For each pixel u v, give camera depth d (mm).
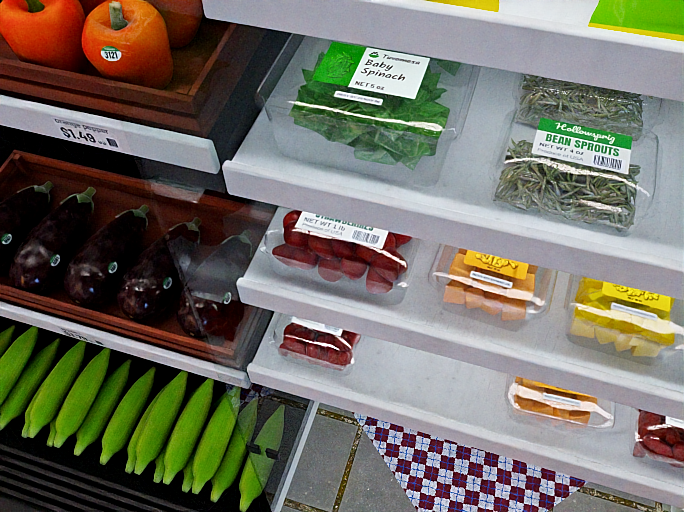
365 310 736
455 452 1367
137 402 1404
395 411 842
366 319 732
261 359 904
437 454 1365
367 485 1333
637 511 1292
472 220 593
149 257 943
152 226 1068
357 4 482
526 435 831
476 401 860
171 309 982
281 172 635
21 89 664
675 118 689
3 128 1215
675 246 586
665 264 559
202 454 1288
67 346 1544
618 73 460
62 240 984
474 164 653
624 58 450
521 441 814
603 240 591
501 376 882
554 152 576
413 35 488
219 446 1298
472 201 623
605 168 563
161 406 1342
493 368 729
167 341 927
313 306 746
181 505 1316
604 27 459
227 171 644
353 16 491
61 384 1384
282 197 649
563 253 585
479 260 703
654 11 441
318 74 609
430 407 857
